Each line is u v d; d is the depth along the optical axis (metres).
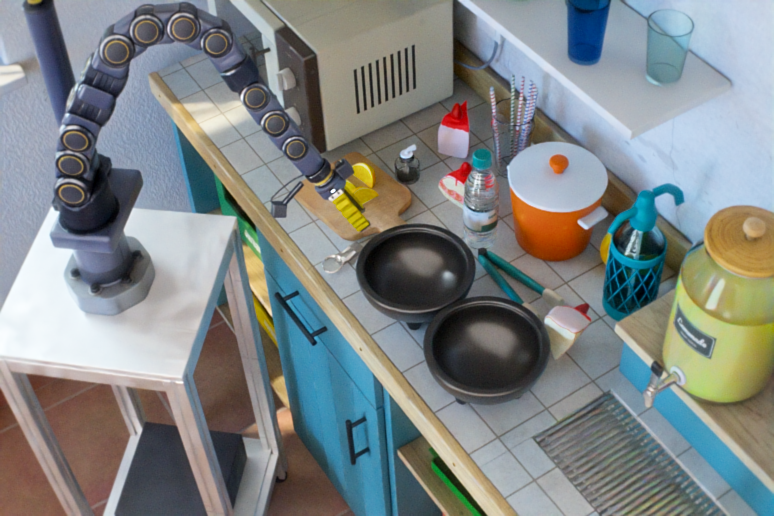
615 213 2.137
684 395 1.703
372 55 2.184
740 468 1.682
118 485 2.673
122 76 1.694
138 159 2.754
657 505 1.720
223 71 1.717
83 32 2.431
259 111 1.760
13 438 2.944
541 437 1.820
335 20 2.169
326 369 2.301
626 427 1.826
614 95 1.684
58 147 1.777
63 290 2.056
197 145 2.394
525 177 2.002
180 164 2.842
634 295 1.905
